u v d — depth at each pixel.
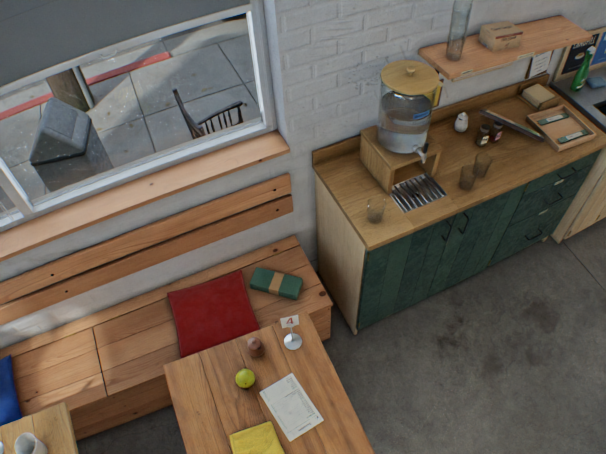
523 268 2.689
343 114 1.910
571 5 1.956
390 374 2.361
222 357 1.706
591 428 2.070
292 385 1.624
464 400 2.242
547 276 2.642
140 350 2.046
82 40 1.304
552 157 1.988
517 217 2.242
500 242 2.389
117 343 2.072
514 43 1.766
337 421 1.536
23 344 2.083
